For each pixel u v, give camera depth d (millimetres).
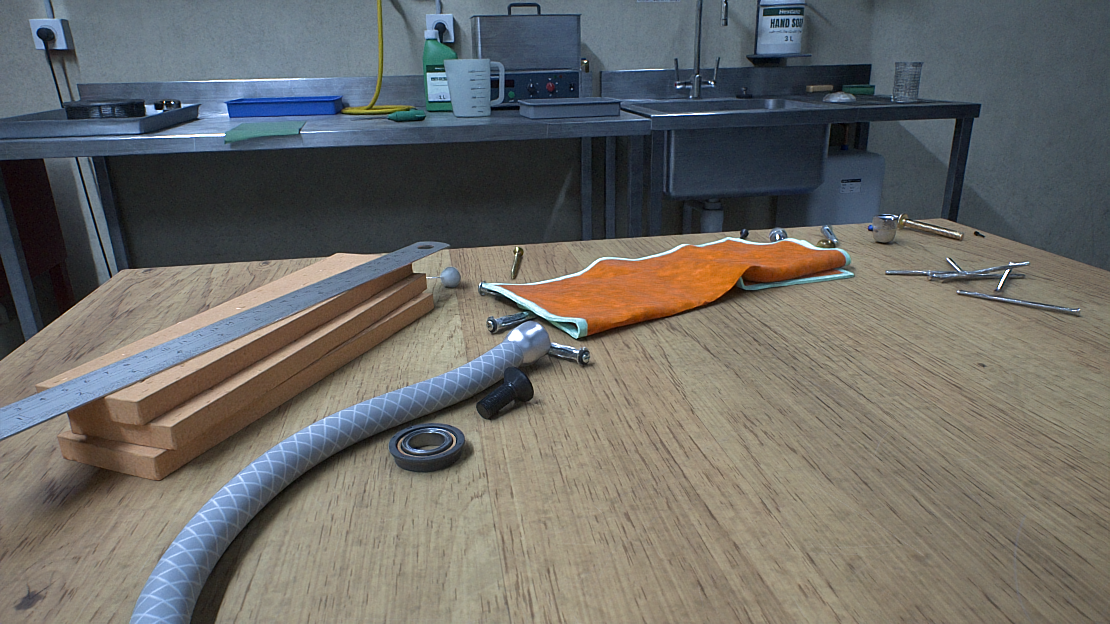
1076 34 2799
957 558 268
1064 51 2813
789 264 573
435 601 252
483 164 2567
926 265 618
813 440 349
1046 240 3078
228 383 364
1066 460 329
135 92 2292
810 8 2590
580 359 431
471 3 2391
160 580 239
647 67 2557
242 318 414
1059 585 254
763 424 365
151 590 235
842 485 313
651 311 500
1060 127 2917
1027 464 326
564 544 280
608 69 2536
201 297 573
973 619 240
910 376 414
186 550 254
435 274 620
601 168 2645
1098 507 295
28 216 2061
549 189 2637
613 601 250
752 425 364
